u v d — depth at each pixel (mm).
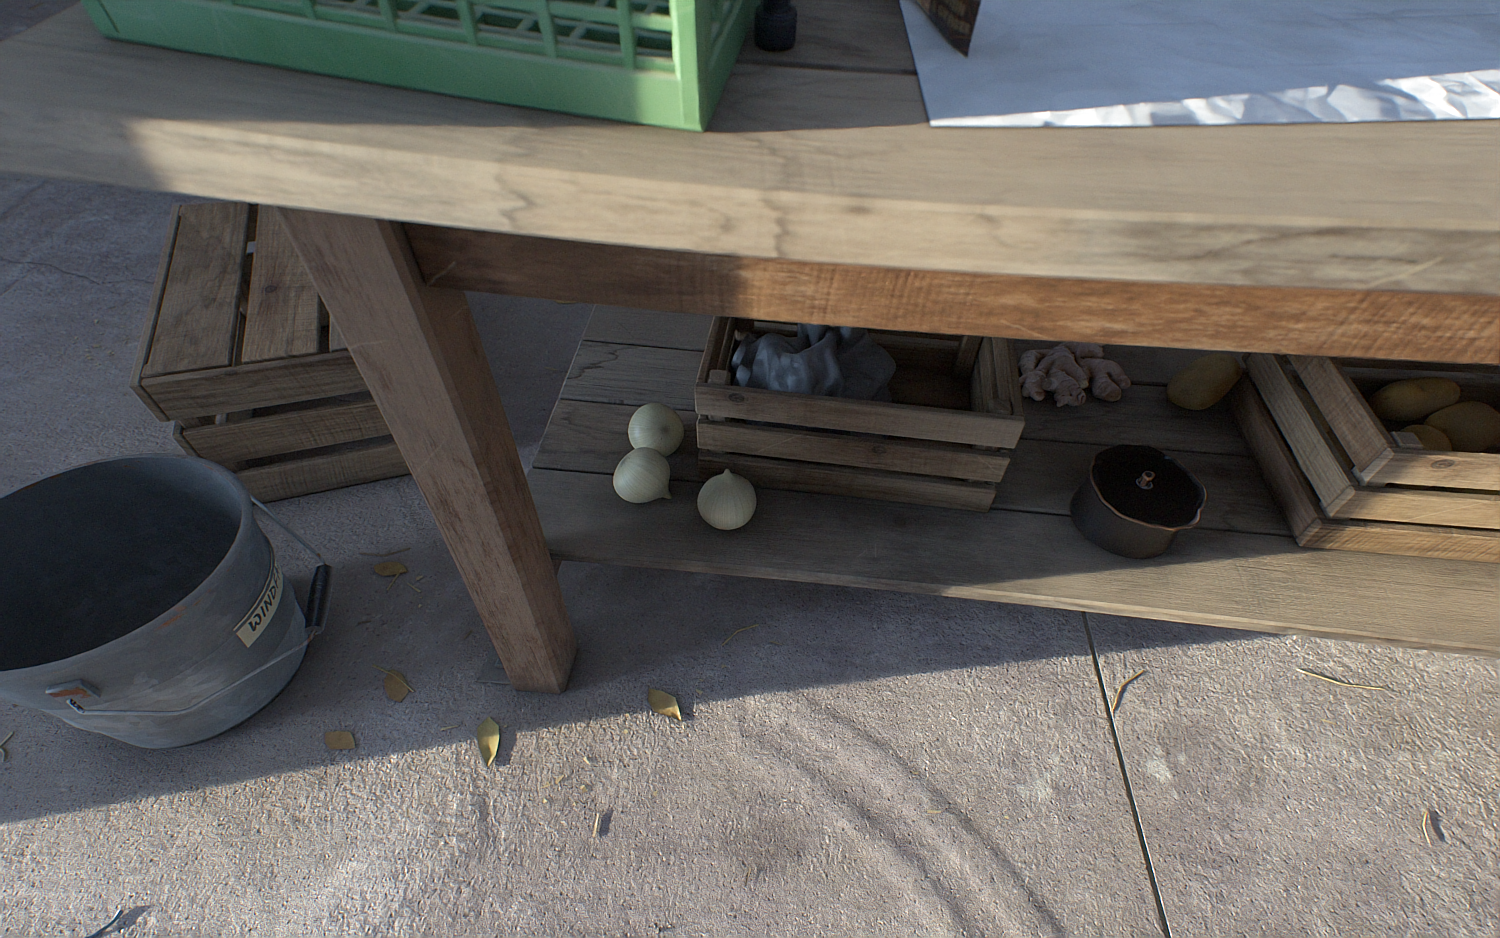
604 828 921
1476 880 939
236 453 1142
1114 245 408
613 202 413
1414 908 915
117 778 955
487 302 1588
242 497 906
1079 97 480
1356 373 1107
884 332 1112
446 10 518
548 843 910
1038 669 1078
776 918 868
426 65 441
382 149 409
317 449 1302
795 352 990
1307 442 956
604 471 1003
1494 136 450
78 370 1402
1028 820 946
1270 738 1032
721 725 1005
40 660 940
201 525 1017
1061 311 528
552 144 424
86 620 997
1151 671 1085
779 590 1145
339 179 421
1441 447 986
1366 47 527
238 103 430
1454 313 511
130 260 1614
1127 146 443
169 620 806
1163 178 420
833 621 1113
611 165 413
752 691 1037
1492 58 514
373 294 551
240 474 1172
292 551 1167
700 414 928
